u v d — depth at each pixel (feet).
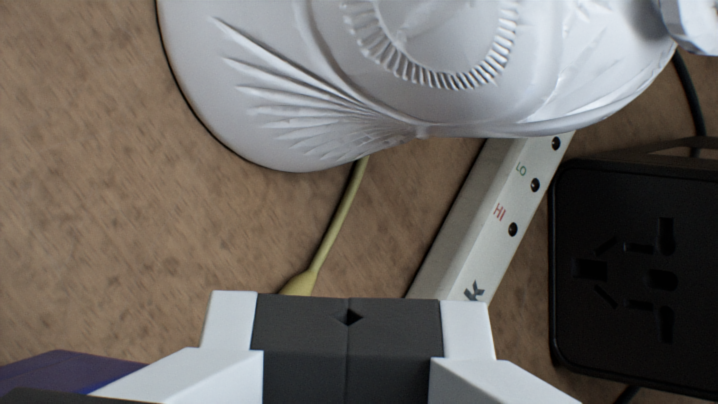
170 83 1.041
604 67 0.918
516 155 1.232
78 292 1.006
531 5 0.896
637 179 1.263
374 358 0.539
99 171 1.008
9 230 0.966
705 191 1.223
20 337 0.979
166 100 1.040
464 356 0.539
